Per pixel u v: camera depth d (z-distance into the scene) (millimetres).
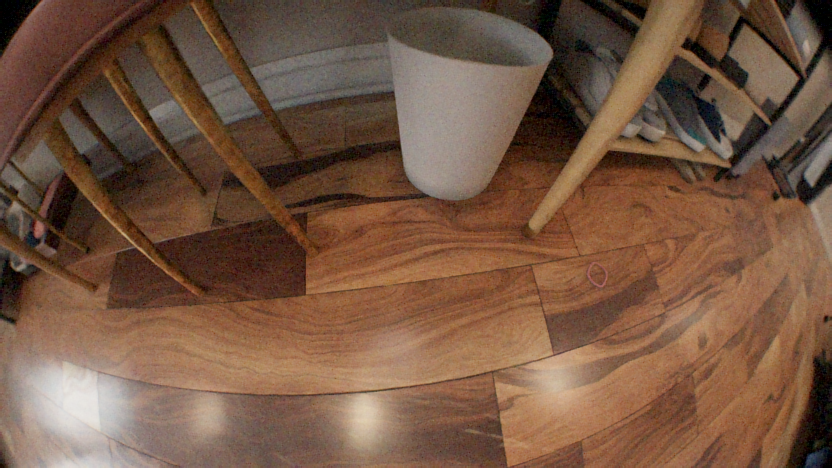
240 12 344
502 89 244
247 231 436
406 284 402
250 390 327
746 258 428
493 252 425
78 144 382
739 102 511
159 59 111
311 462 290
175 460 255
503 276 409
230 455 279
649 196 492
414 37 324
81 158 125
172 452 261
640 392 320
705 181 545
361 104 579
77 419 220
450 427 318
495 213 456
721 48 161
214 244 425
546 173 499
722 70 215
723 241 450
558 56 538
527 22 460
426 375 348
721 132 426
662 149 430
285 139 445
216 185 483
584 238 439
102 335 327
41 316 301
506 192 475
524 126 558
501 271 412
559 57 540
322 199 464
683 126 436
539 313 384
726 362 314
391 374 348
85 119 293
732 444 218
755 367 288
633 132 393
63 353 281
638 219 462
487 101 259
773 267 414
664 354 343
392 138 528
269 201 289
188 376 324
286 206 458
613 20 255
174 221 446
